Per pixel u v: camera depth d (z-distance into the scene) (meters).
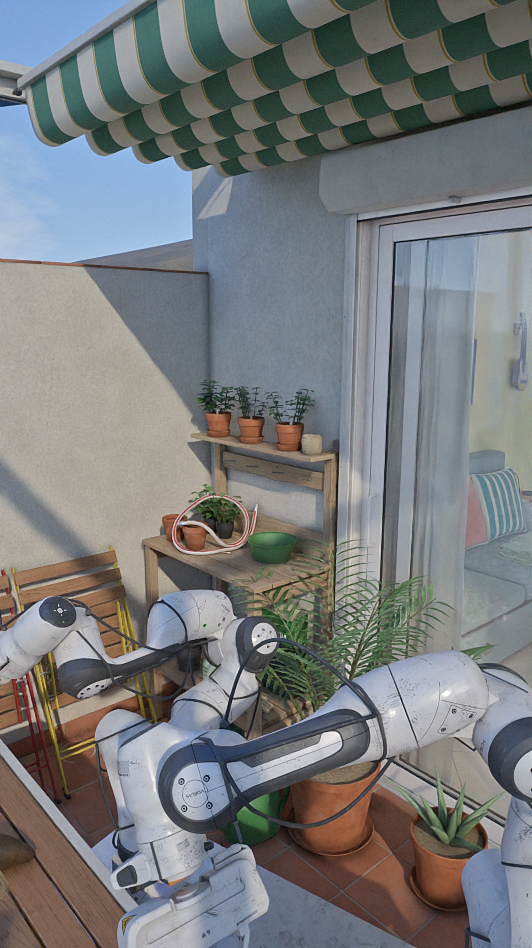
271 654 1.488
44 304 2.580
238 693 1.465
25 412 2.601
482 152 1.813
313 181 2.500
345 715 0.809
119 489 2.928
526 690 0.876
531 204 1.950
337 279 2.477
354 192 2.170
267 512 2.960
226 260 2.940
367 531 2.546
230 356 3.008
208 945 0.845
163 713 3.159
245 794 0.780
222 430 2.927
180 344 3.011
